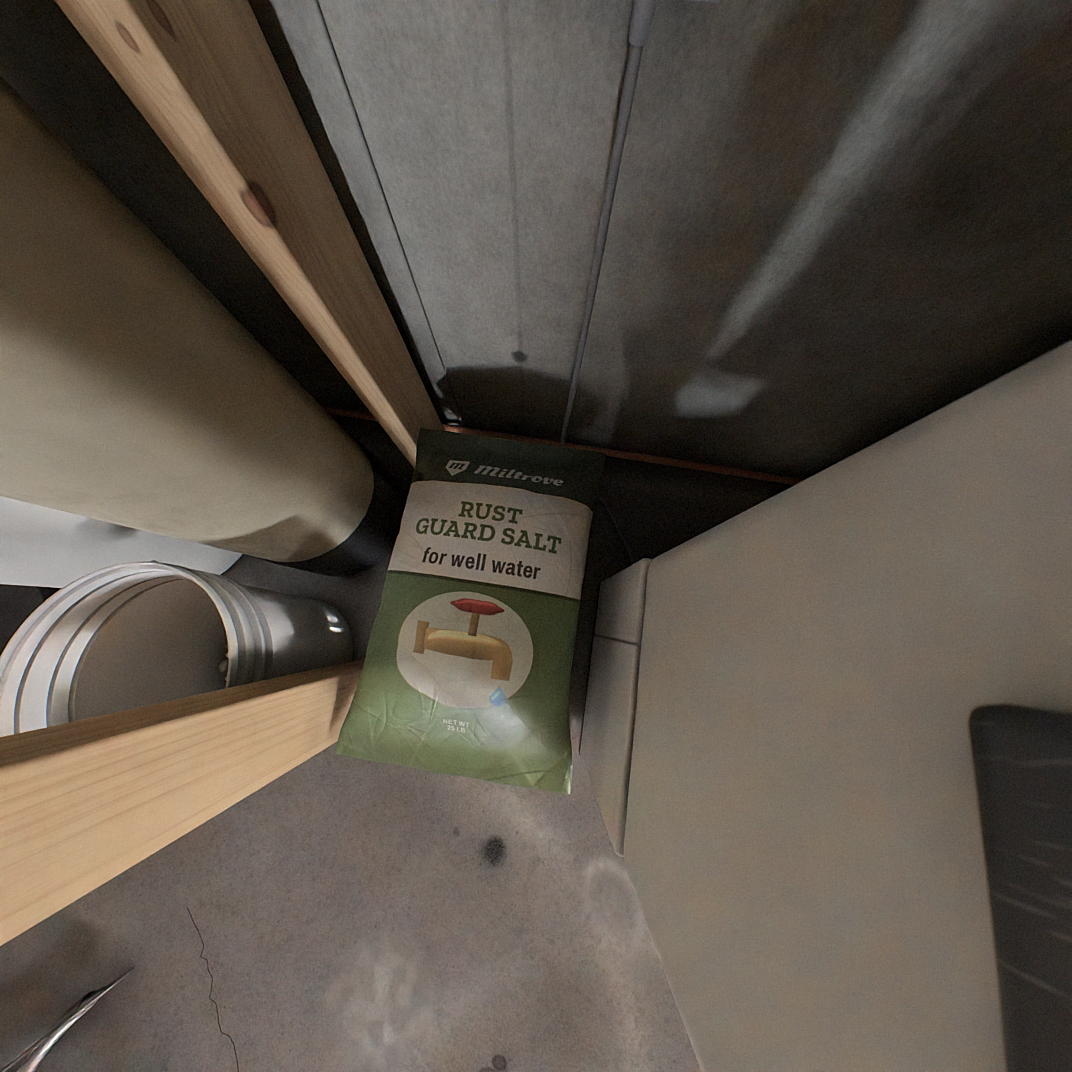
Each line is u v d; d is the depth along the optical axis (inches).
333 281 10.01
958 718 2.56
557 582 13.23
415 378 16.40
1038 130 6.78
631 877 8.17
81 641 12.84
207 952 16.21
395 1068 15.17
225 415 9.30
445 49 7.18
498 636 12.20
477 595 12.53
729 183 8.57
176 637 16.23
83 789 5.91
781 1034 3.52
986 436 2.66
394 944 16.39
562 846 17.52
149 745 6.94
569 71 7.21
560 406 18.73
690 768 6.31
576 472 16.24
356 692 13.36
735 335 12.74
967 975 2.24
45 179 5.57
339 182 9.96
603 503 22.29
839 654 3.67
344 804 17.94
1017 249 8.74
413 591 12.74
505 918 16.71
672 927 5.97
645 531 21.99
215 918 16.58
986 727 2.10
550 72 7.27
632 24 5.24
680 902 5.86
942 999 2.34
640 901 7.48
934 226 8.63
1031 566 2.29
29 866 5.30
